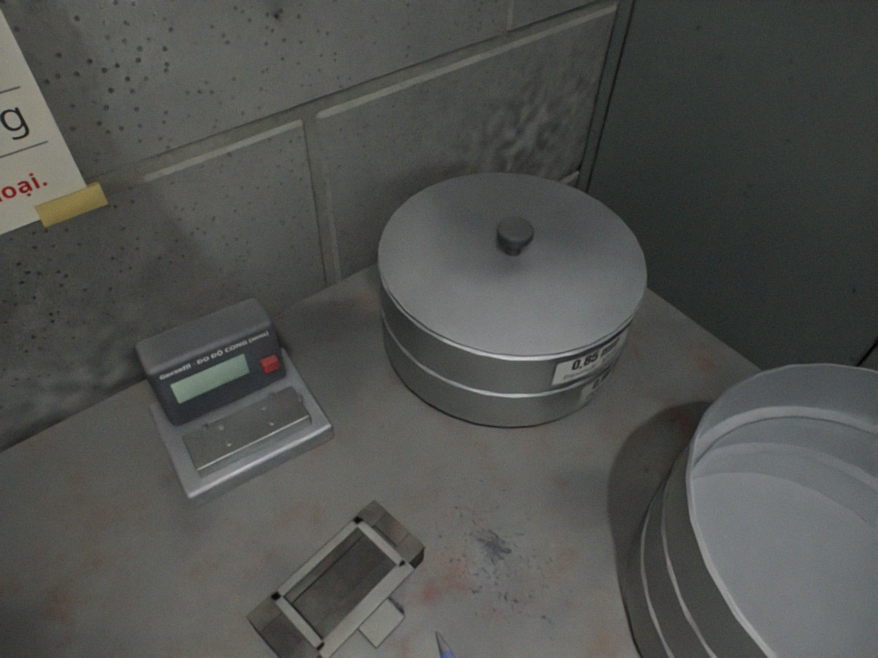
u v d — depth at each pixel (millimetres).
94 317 480
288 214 541
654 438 503
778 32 543
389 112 543
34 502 449
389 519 427
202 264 514
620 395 529
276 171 506
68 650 388
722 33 580
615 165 749
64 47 361
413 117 564
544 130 702
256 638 396
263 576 421
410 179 611
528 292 465
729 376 546
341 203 571
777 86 564
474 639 401
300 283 601
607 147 746
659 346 565
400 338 482
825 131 550
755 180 621
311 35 455
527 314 451
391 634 401
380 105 532
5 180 379
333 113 507
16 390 474
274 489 462
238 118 457
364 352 548
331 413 506
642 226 760
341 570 406
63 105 379
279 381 502
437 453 486
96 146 405
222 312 458
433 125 586
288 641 375
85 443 480
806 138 565
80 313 470
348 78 497
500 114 638
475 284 468
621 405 522
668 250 746
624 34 659
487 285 468
